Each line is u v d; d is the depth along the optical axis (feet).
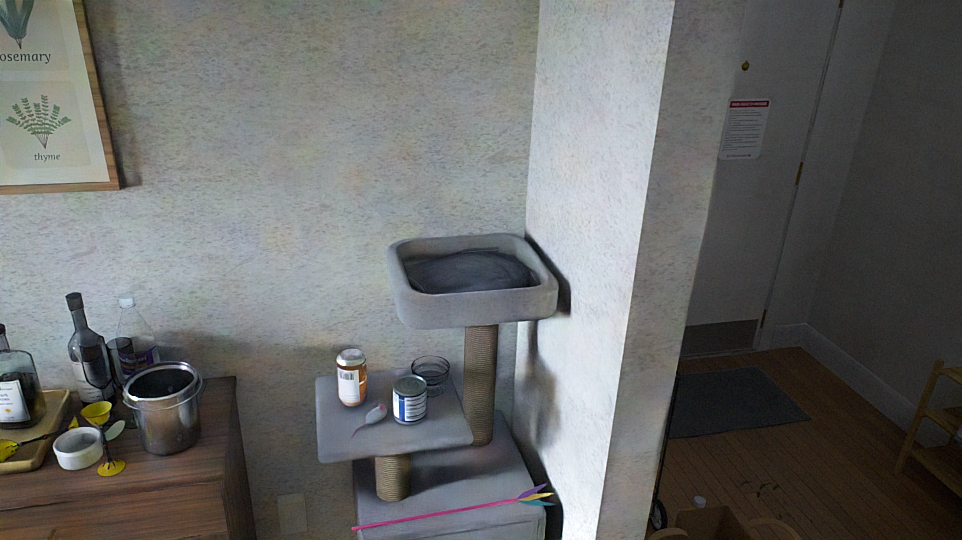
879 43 10.217
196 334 5.731
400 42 5.104
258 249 5.539
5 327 4.962
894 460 9.750
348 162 5.403
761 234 11.238
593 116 4.398
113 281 5.375
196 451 5.052
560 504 5.616
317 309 5.893
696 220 3.928
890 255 10.409
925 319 9.886
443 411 5.130
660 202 3.820
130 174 5.061
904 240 10.141
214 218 5.347
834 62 10.130
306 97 5.117
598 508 4.805
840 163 10.994
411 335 6.225
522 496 5.553
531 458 6.341
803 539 8.373
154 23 4.676
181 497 4.868
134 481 4.755
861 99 10.566
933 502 9.022
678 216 3.888
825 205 11.288
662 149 3.679
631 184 3.943
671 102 3.573
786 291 11.897
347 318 5.998
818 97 10.373
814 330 12.122
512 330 6.461
